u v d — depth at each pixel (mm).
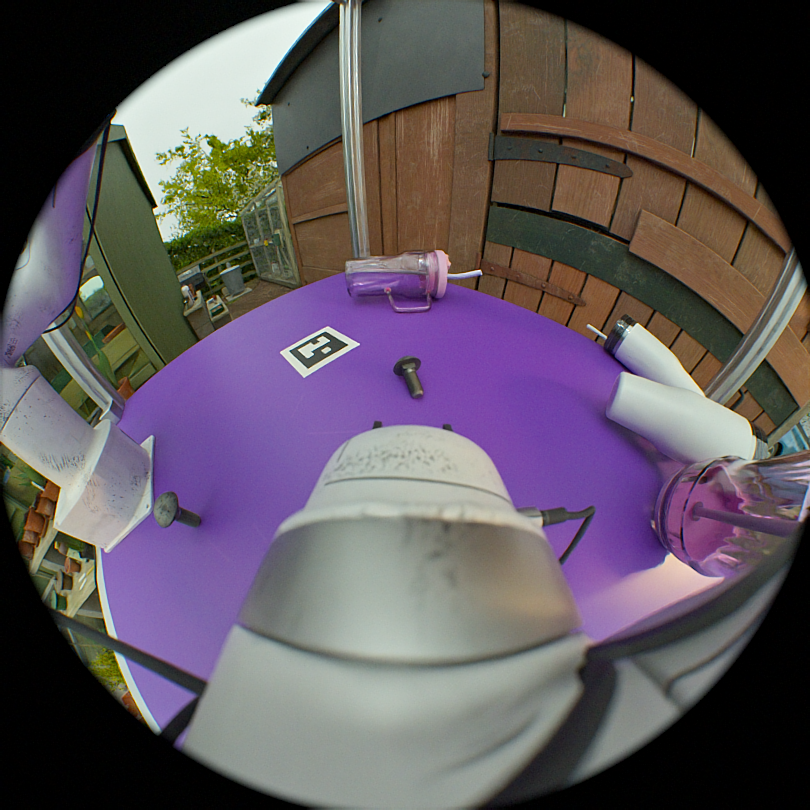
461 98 205
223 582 89
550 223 376
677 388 112
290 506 139
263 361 262
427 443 69
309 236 1084
